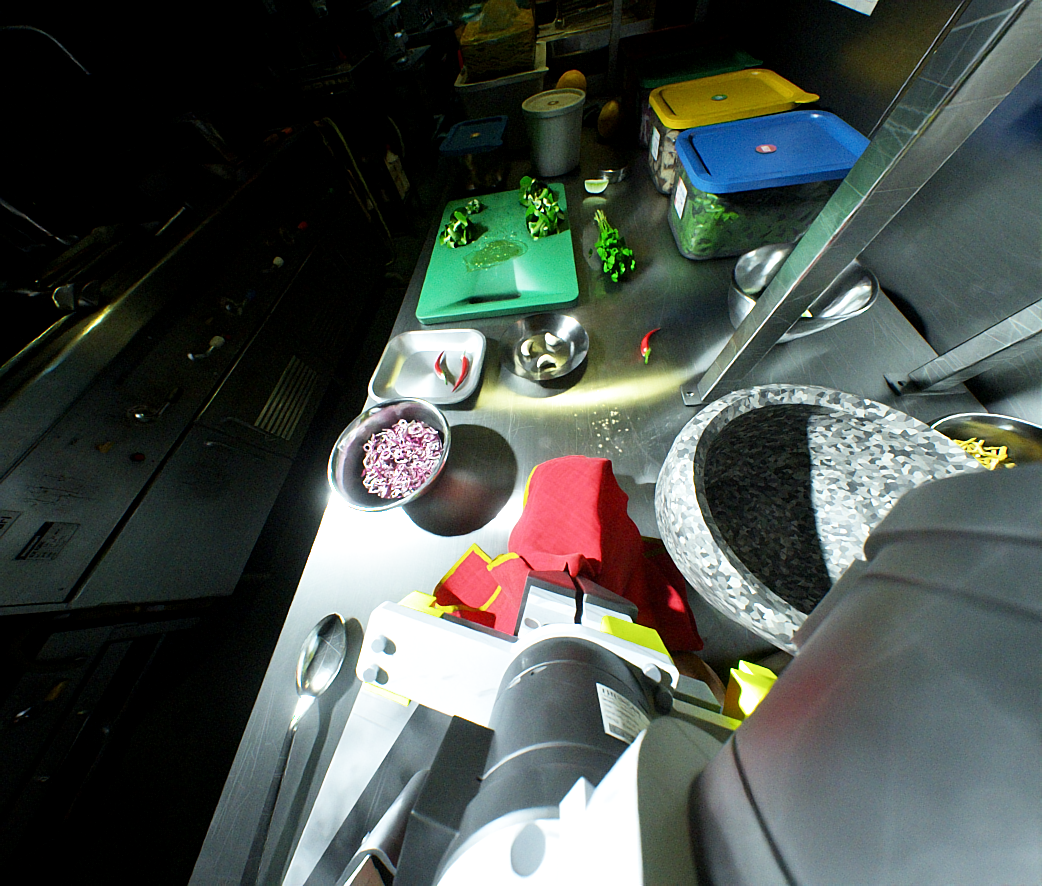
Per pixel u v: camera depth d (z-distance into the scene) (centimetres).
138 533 75.7
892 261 34.5
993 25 9.5
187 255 86.4
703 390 29.8
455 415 34.3
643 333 36.6
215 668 100.4
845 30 39.1
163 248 83.9
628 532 21.5
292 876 17.5
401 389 37.4
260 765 21.3
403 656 9.8
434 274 47.0
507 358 35.6
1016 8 9.0
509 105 64.2
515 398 34.4
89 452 69.3
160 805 84.9
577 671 7.6
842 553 18.6
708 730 8.4
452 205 58.1
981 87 10.4
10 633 74.7
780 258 33.3
